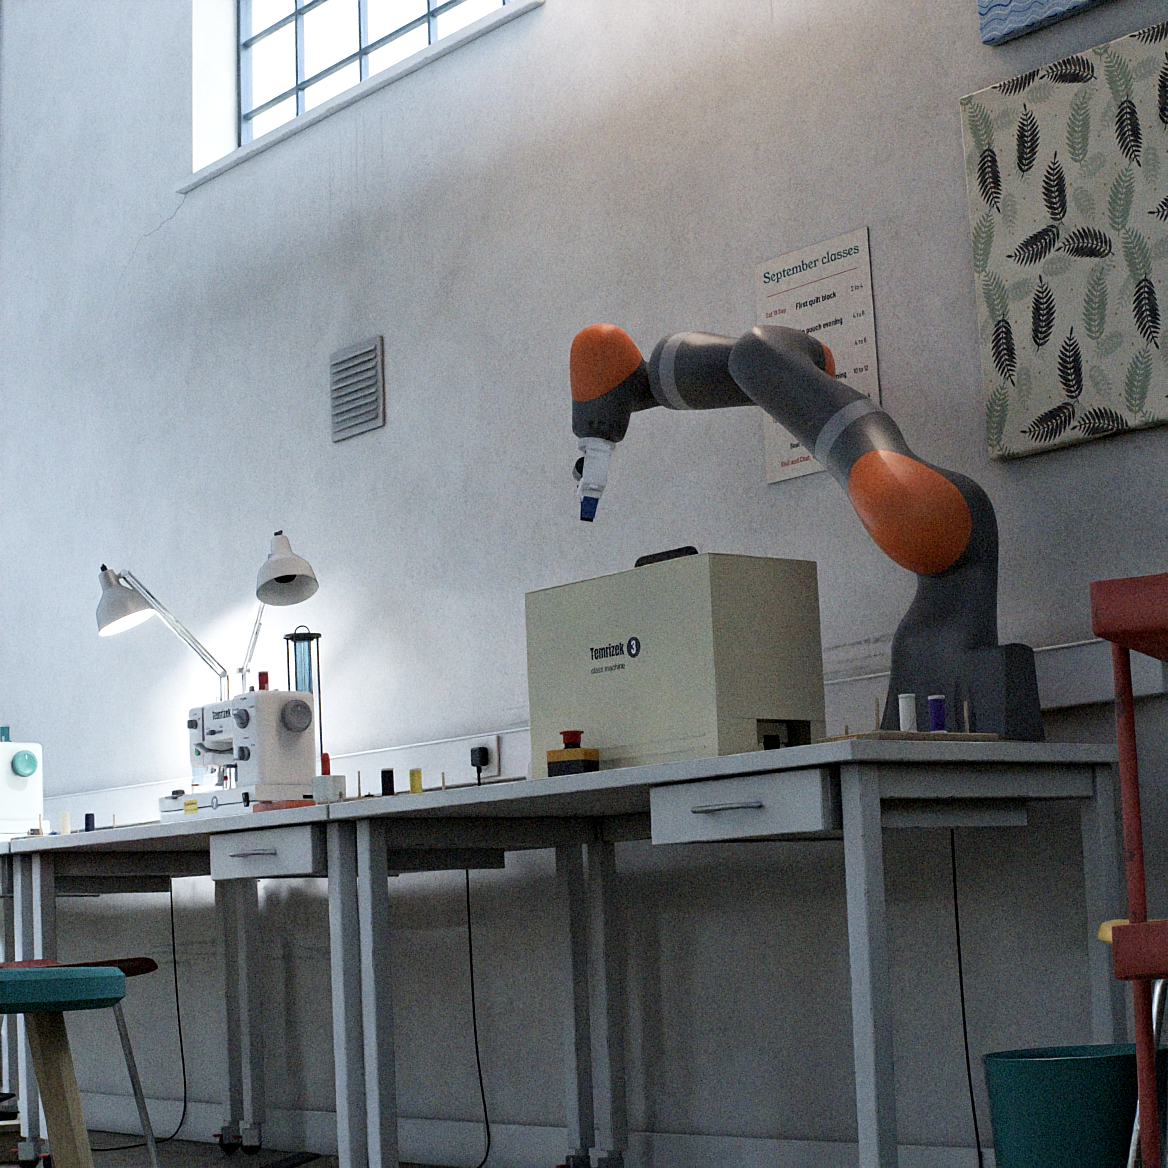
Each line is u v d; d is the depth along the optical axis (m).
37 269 6.822
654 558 3.949
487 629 5.009
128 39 6.480
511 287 5.019
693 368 4.016
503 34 5.101
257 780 4.754
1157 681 3.603
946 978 3.951
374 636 5.337
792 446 4.321
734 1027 4.345
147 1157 5.405
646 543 4.627
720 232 4.514
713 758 3.415
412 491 5.256
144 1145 5.733
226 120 6.223
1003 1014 3.847
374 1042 4.102
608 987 4.450
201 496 5.982
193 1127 5.812
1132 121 3.708
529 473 4.930
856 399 3.815
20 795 5.759
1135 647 2.214
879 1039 3.193
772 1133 4.248
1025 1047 3.805
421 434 5.243
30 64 6.971
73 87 6.728
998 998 3.858
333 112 5.602
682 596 3.719
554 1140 4.709
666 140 4.654
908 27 4.154
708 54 4.571
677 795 3.493
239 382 5.871
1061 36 3.876
